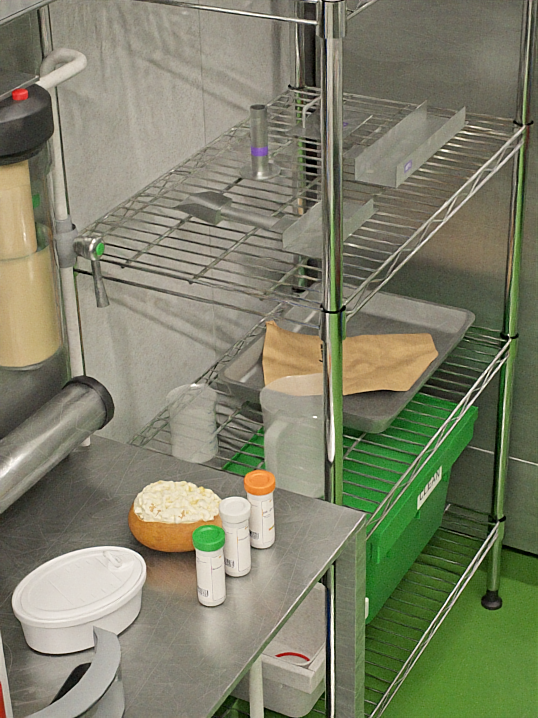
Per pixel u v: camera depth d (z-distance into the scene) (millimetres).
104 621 1626
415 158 2133
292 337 2459
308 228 1982
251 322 2630
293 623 2362
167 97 2207
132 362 2288
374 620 2748
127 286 2225
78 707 1455
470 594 2806
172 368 2407
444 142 2225
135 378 2307
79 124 2018
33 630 1613
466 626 2728
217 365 2549
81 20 1969
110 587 1642
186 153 2294
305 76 2605
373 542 2279
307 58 2597
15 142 1501
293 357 2435
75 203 2052
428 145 2168
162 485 1787
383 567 2400
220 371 2332
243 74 2401
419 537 2550
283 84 2536
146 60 2133
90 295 2138
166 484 1790
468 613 2759
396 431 2528
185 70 2236
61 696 1555
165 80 2191
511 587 2821
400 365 2396
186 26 2211
